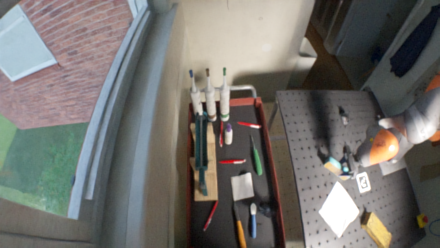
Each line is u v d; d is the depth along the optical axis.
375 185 0.724
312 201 0.735
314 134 0.918
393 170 0.737
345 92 1.073
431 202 0.793
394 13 1.803
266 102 2.011
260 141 0.869
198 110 0.857
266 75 1.701
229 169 0.804
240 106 0.981
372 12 1.772
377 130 0.541
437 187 0.752
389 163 0.754
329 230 0.653
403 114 0.436
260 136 0.883
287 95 1.065
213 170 0.747
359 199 0.703
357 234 0.617
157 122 0.573
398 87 1.238
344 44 2.293
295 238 1.283
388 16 1.727
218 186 0.765
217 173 0.796
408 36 0.952
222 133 0.900
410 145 0.618
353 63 2.426
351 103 1.022
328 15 2.420
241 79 1.732
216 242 0.643
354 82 2.194
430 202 0.804
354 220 0.654
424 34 0.790
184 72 1.129
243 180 0.761
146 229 0.396
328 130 0.925
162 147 0.611
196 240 0.648
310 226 0.677
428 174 0.819
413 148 1.061
